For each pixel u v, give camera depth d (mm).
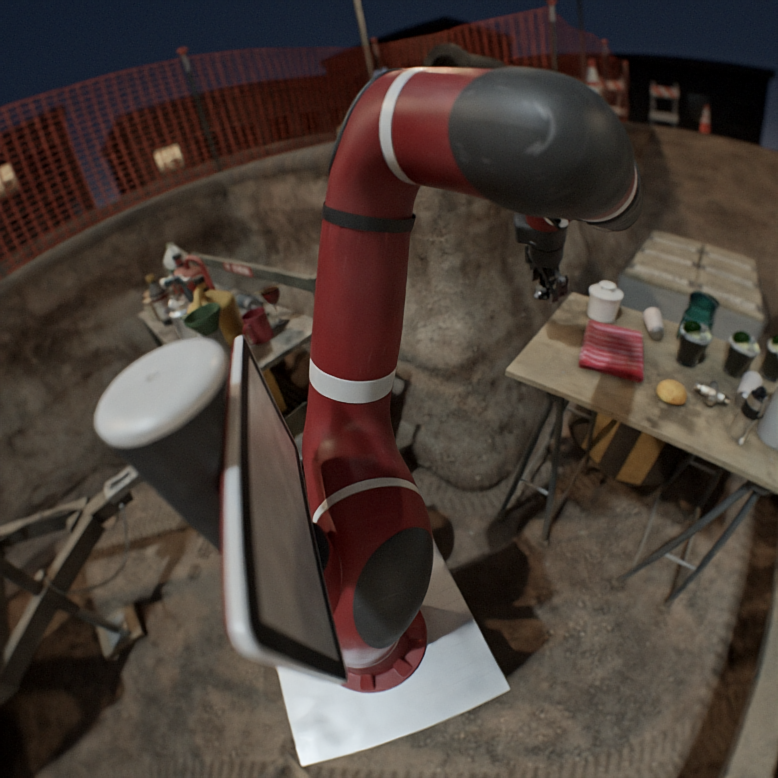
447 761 764
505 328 1627
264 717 920
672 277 1512
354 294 335
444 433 1577
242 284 2576
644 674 811
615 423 1285
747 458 524
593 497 1364
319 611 227
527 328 1751
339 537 340
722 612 854
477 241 1448
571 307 1035
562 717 792
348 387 393
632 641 906
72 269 1772
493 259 1580
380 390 412
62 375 1897
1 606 822
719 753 517
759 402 489
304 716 466
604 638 945
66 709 862
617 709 757
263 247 2383
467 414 1540
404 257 346
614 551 1169
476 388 1545
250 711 937
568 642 971
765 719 367
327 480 388
